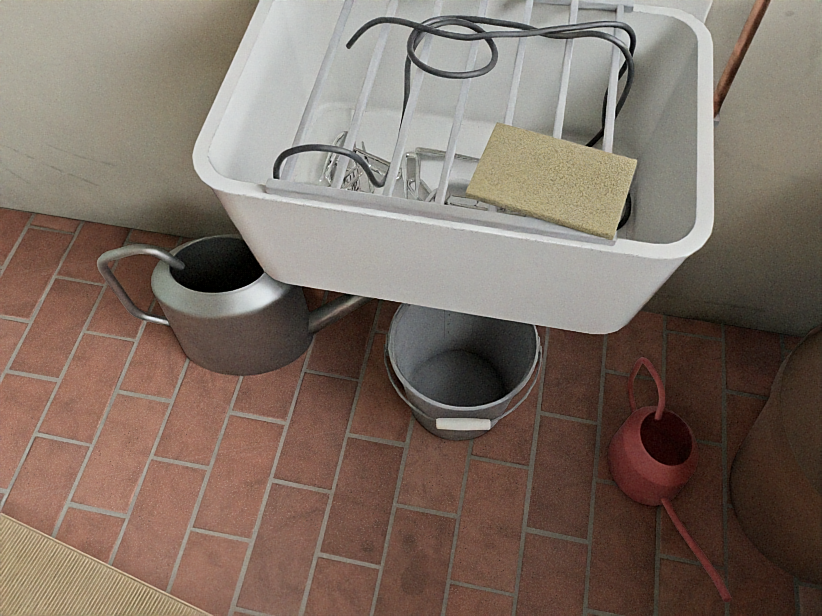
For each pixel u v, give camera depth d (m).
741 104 0.962
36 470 1.267
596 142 0.926
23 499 1.242
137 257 1.484
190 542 1.205
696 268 1.270
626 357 1.365
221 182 0.728
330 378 1.348
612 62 0.791
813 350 1.040
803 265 1.209
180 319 1.205
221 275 1.360
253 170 0.861
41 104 1.238
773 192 1.084
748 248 1.200
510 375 1.287
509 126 0.734
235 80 0.797
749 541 1.199
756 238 1.176
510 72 0.944
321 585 1.170
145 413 1.318
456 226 0.699
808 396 1.005
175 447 1.285
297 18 0.922
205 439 1.292
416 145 0.998
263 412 1.317
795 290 1.269
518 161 0.711
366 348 1.380
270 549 1.199
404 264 0.795
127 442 1.291
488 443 1.284
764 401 1.319
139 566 1.188
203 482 1.256
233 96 0.790
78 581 1.136
